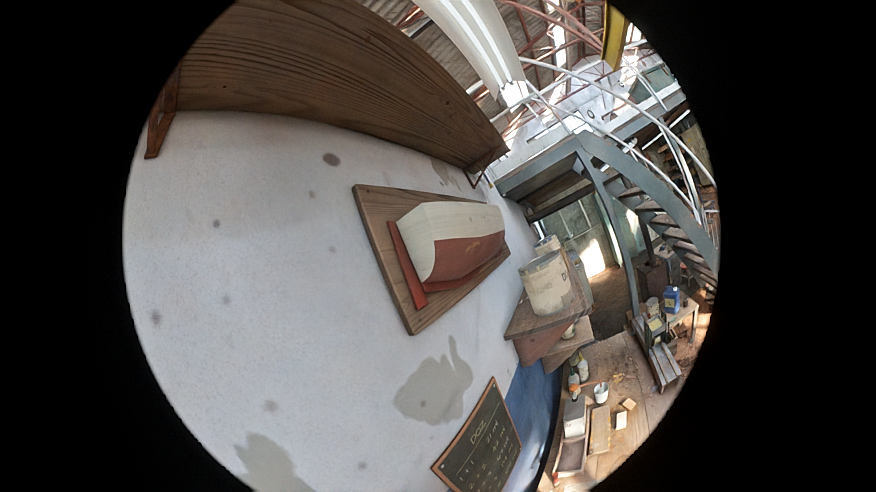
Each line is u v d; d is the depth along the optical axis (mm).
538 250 965
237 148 198
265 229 210
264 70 170
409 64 307
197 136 134
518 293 829
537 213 2112
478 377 386
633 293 857
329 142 364
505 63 855
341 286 267
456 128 606
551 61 4191
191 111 116
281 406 127
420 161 643
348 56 237
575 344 615
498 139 783
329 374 192
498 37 626
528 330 501
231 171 185
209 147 155
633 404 284
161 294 66
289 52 169
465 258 387
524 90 5411
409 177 540
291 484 58
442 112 503
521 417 437
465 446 246
